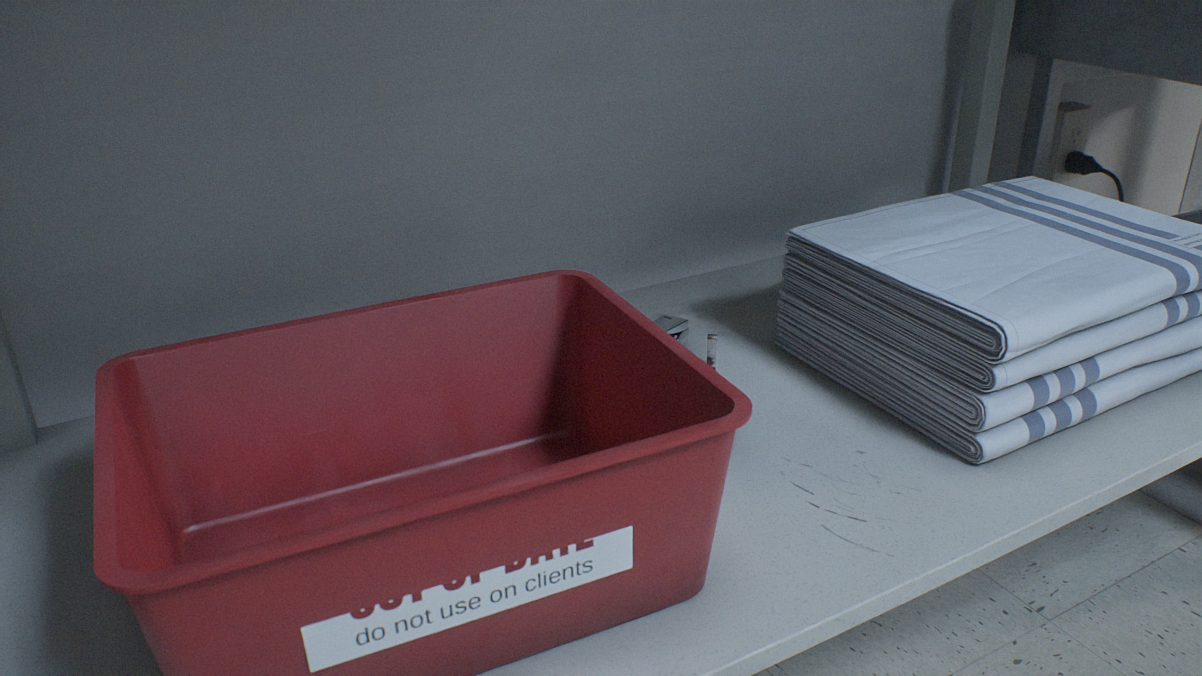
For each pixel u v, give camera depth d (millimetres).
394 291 1026
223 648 481
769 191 1231
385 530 491
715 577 662
